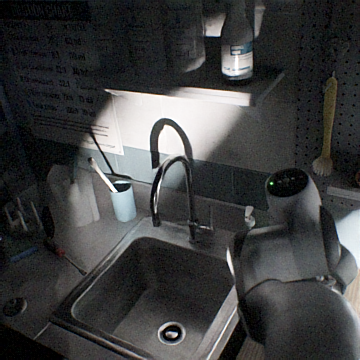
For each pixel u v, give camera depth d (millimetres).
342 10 901
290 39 1030
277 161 1223
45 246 1453
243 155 1271
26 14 1401
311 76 1026
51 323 1193
